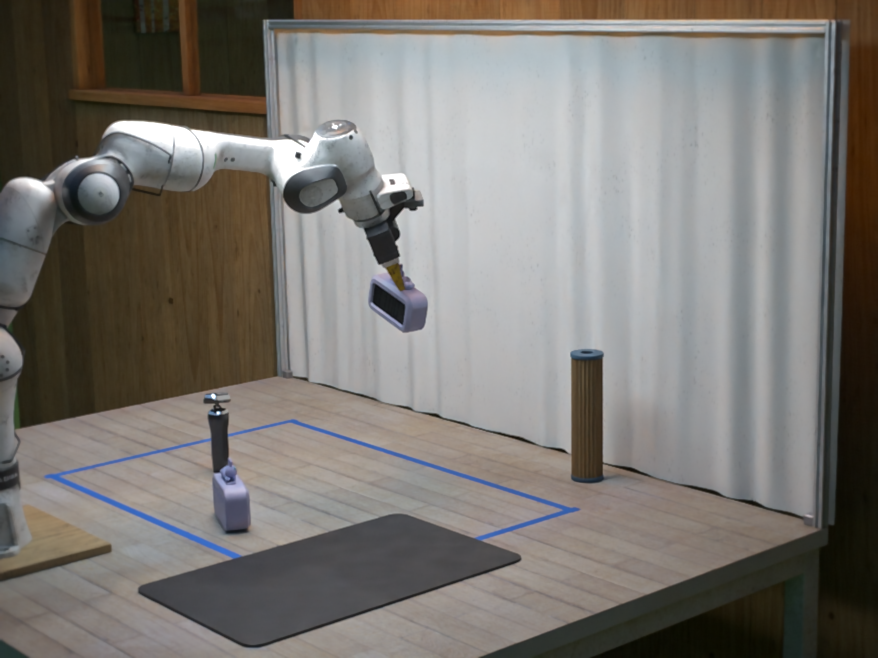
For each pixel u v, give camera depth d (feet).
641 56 9.852
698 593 8.573
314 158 9.430
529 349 11.007
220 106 14.256
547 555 8.896
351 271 12.412
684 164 9.743
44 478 10.517
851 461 9.748
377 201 9.650
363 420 11.774
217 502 9.573
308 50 12.410
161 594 8.396
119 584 8.593
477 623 7.963
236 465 10.717
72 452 11.104
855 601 9.878
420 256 11.748
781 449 9.510
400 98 11.649
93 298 16.684
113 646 7.775
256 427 11.645
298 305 13.039
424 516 9.598
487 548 8.983
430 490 10.095
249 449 11.087
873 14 9.179
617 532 9.246
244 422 11.788
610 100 10.120
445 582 8.481
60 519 9.521
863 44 9.258
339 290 12.544
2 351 8.588
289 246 12.975
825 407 9.086
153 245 15.611
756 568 8.875
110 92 15.685
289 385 12.870
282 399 12.432
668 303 9.976
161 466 10.730
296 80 12.547
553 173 10.610
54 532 9.292
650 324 10.111
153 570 8.792
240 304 14.599
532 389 11.040
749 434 9.705
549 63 10.483
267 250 14.145
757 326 9.537
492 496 9.949
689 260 9.834
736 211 9.489
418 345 11.884
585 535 9.207
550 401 10.930
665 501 9.783
